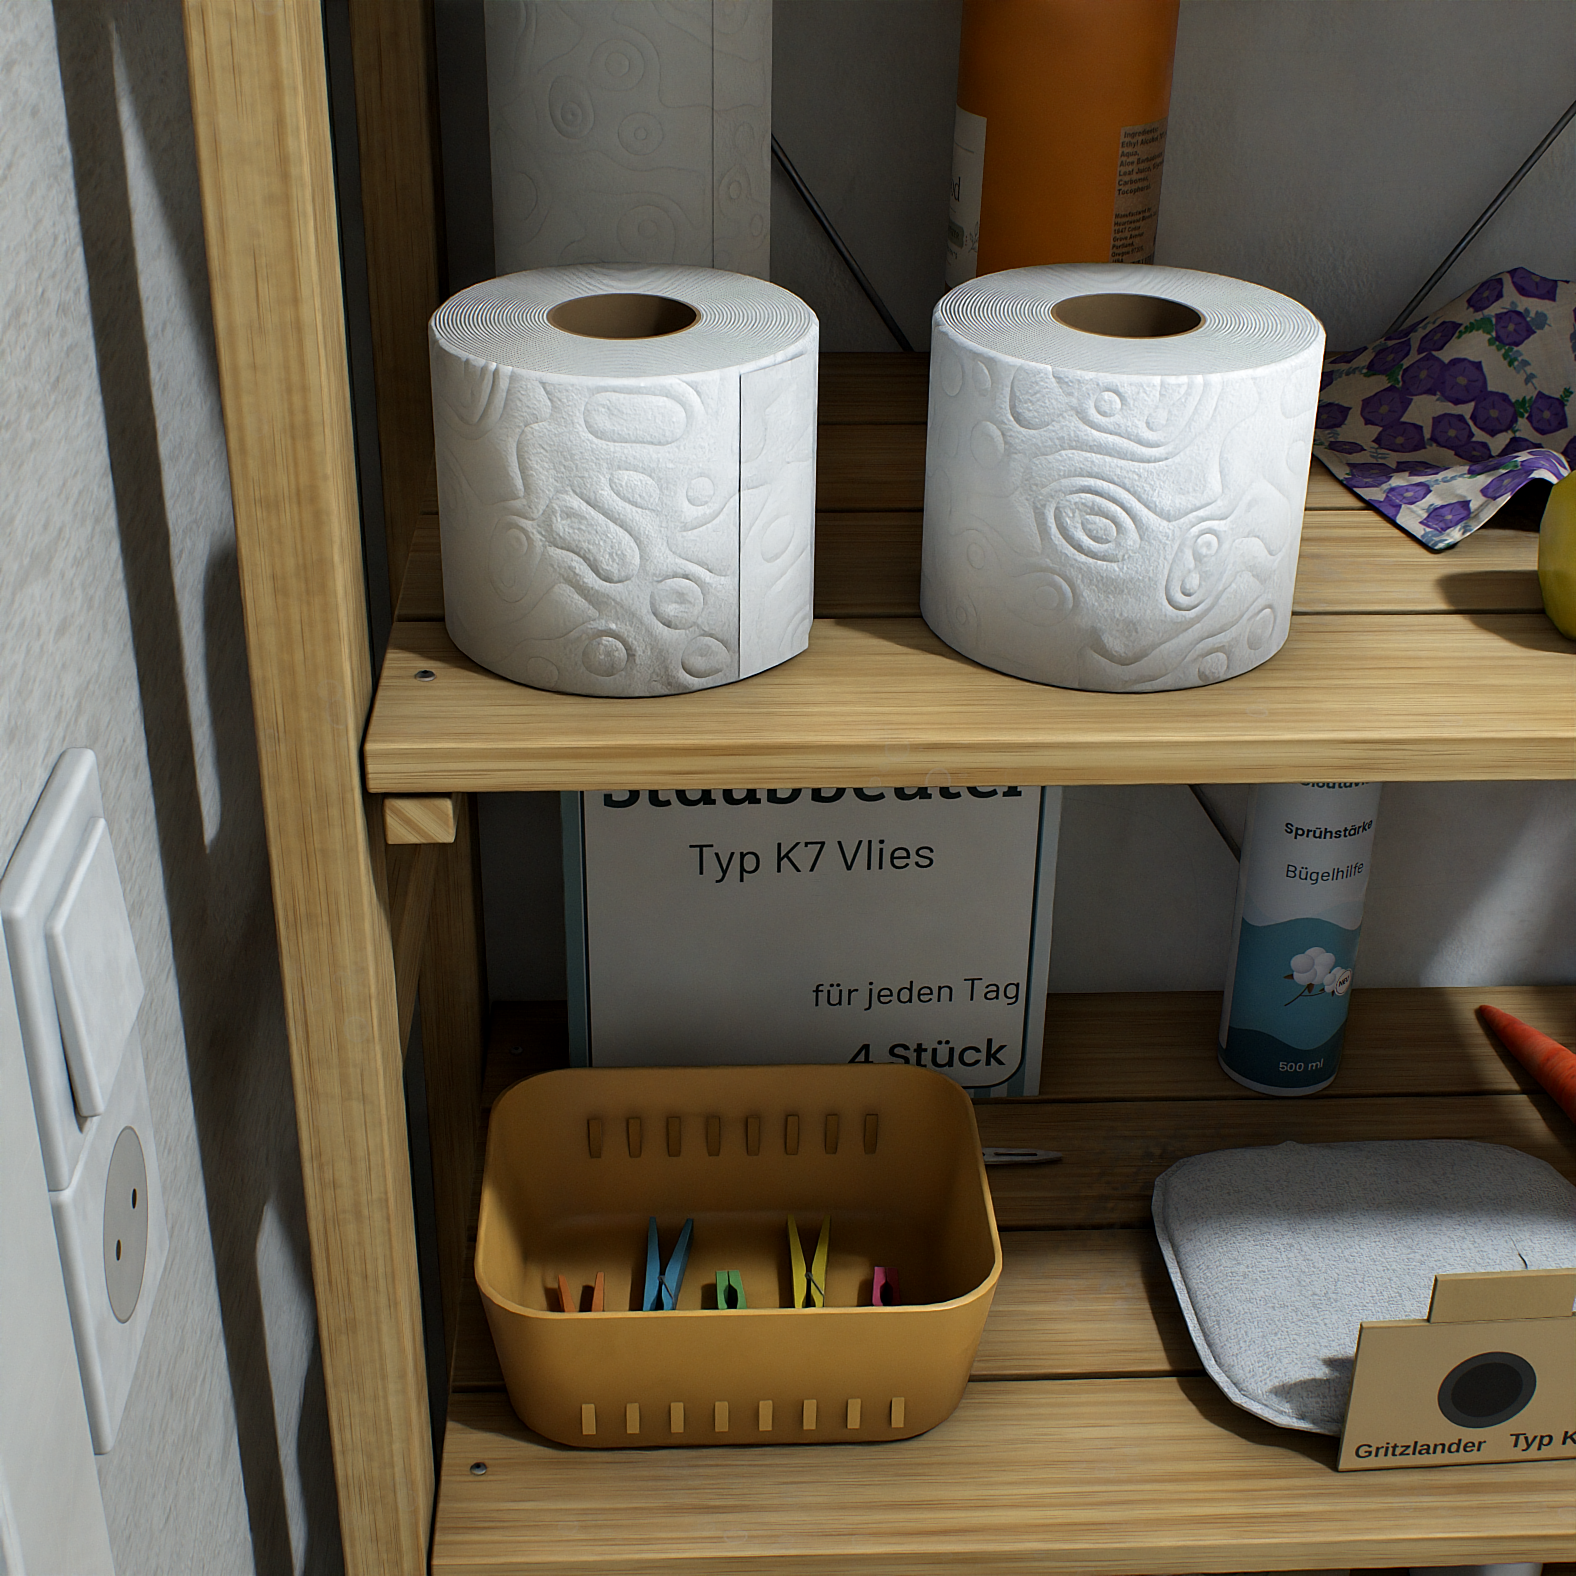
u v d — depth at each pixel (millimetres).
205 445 781
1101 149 859
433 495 836
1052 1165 1023
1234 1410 892
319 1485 1002
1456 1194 961
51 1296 517
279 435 622
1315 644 736
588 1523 838
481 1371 906
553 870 1119
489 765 673
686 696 698
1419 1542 839
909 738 677
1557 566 739
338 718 662
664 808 980
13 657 550
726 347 674
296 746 666
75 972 550
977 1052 1053
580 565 676
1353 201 982
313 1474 986
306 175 590
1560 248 995
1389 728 686
